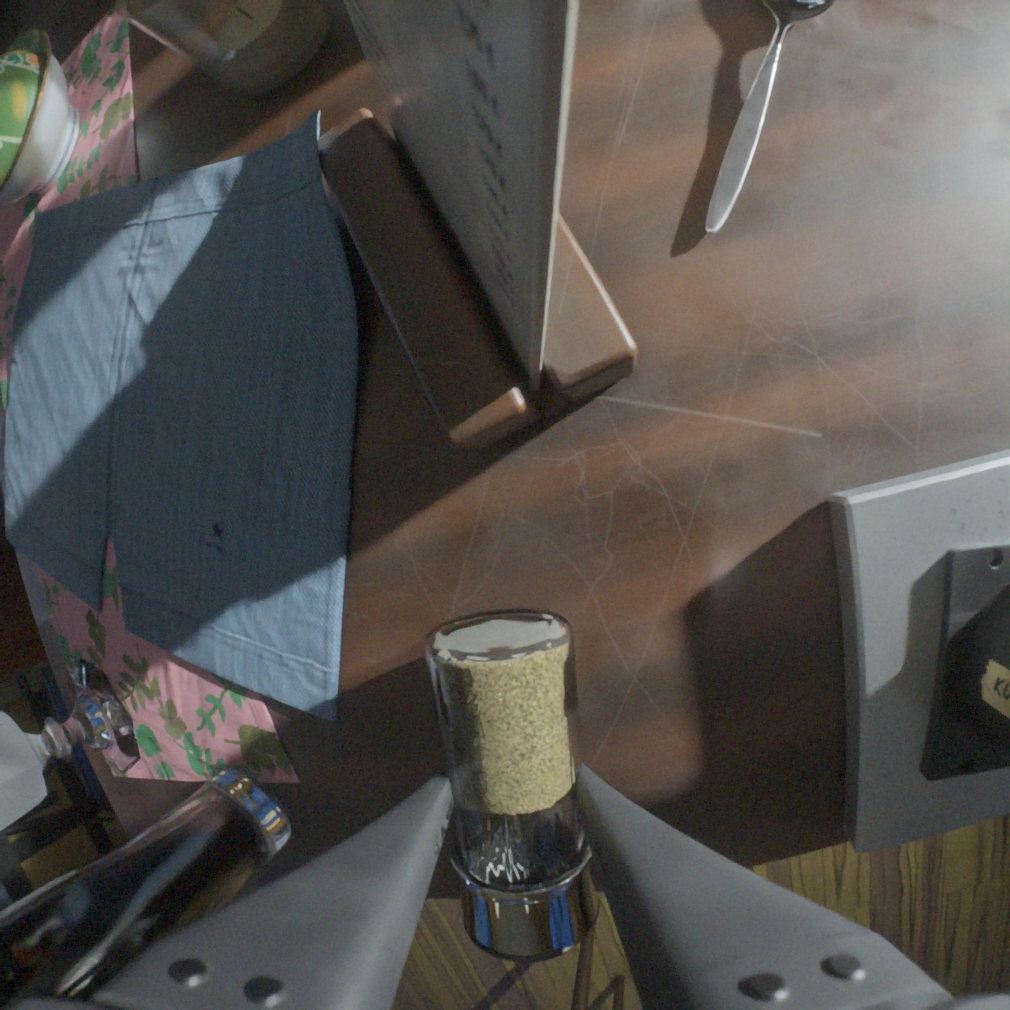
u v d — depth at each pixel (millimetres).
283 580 183
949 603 107
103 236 199
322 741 192
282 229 160
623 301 143
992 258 106
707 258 134
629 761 158
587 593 156
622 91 132
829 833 140
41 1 1277
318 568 178
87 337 207
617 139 135
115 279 198
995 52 92
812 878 834
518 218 57
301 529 178
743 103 122
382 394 167
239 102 172
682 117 129
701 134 128
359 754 188
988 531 105
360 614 179
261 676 193
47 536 236
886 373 123
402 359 163
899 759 117
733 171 124
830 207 120
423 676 174
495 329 139
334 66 158
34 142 174
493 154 51
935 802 114
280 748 199
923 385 119
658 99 130
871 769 120
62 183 213
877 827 120
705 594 146
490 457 159
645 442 146
